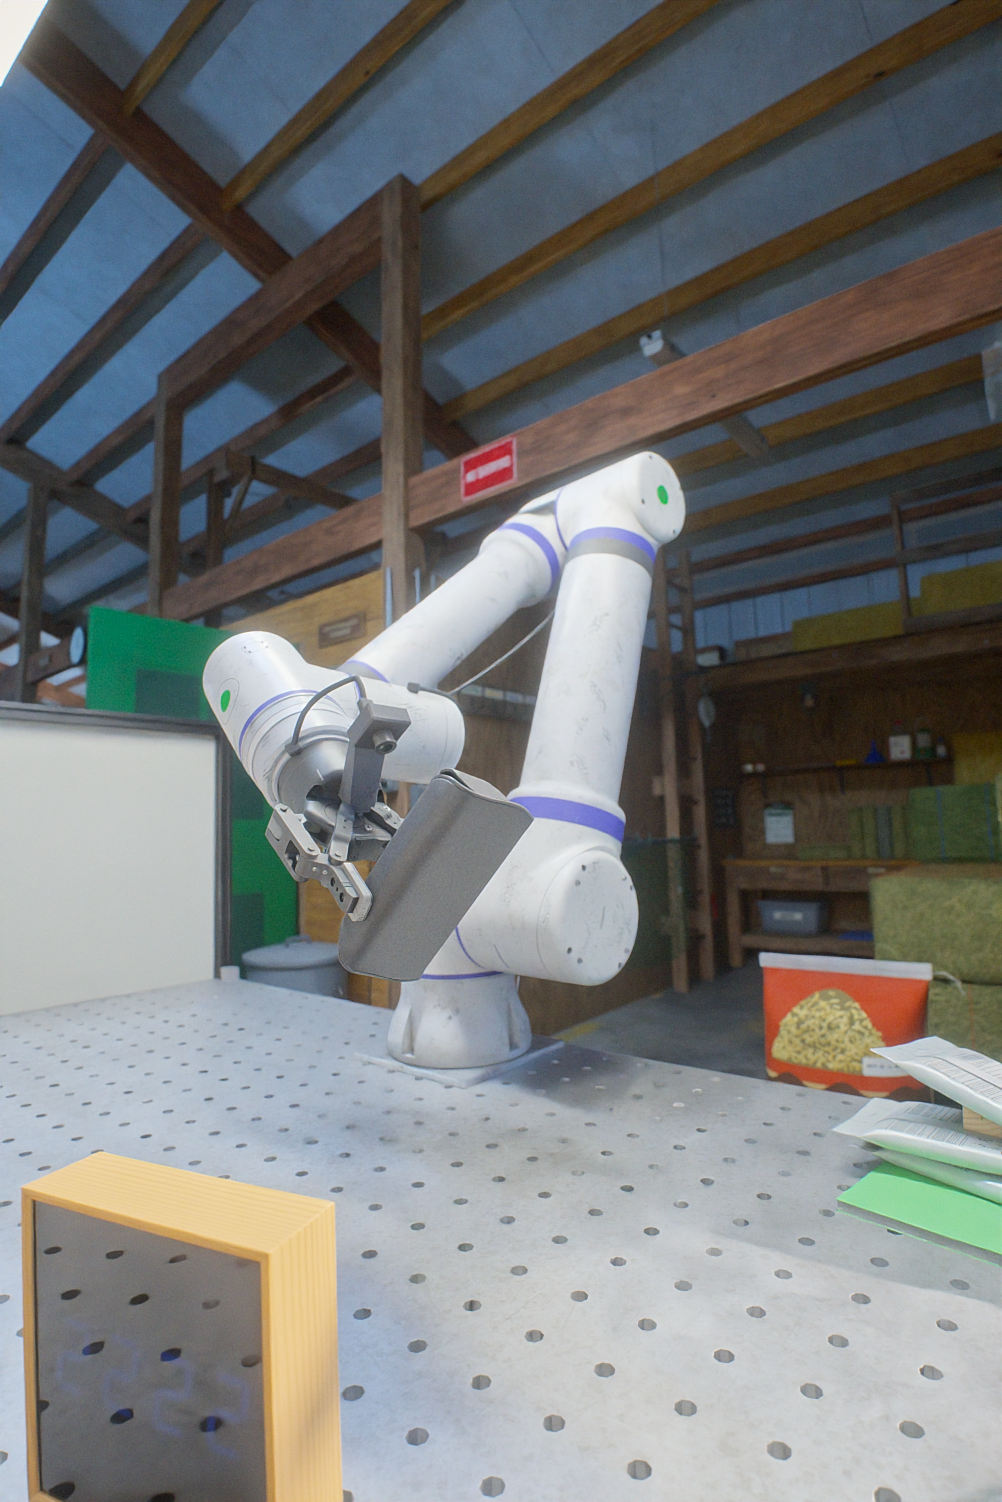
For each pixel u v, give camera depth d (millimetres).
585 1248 544
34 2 1613
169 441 4953
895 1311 453
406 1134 765
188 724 1604
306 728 606
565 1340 443
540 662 4076
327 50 3336
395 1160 704
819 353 2227
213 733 1640
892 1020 1683
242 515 6930
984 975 2530
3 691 6733
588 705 962
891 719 5391
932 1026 2625
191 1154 722
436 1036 953
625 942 902
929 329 2033
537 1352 433
